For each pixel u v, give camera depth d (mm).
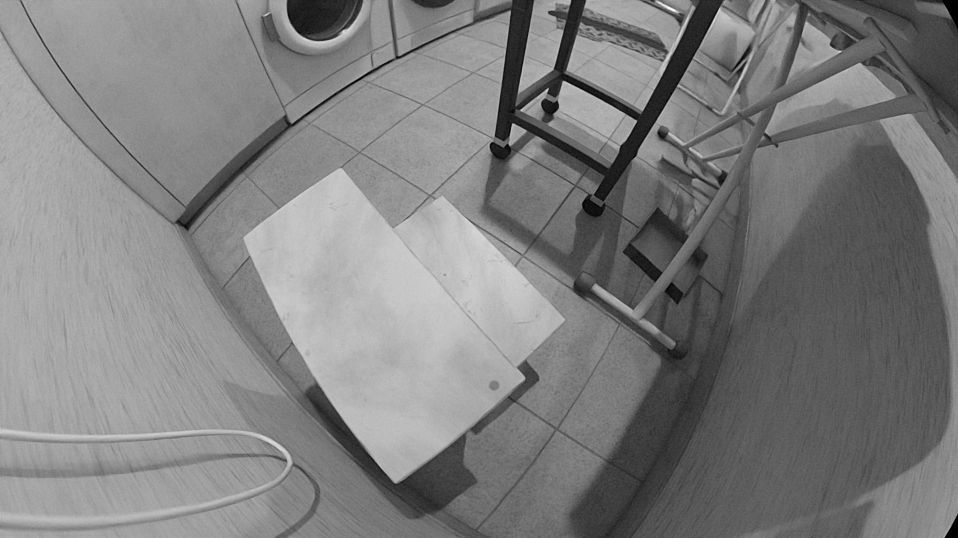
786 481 232
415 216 609
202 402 302
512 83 676
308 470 382
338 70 1017
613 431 649
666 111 1172
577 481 600
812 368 317
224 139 766
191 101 574
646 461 613
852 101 305
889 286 176
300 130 1018
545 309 542
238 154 903
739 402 480
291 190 897
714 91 1371
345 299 311
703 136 787
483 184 919
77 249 198
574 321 760
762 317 557
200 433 210
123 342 220
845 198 347
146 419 179
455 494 586
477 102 1085
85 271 202
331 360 285
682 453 548
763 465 305
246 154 935
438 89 1115
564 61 837
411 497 535
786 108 746
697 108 1232
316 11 989
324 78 986
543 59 1266
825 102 453
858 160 300
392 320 304
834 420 207
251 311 734
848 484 112
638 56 1409
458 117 1043
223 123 725
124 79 334
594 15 1647
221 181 900
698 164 1037
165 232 629
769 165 809
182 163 667
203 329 476
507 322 531
